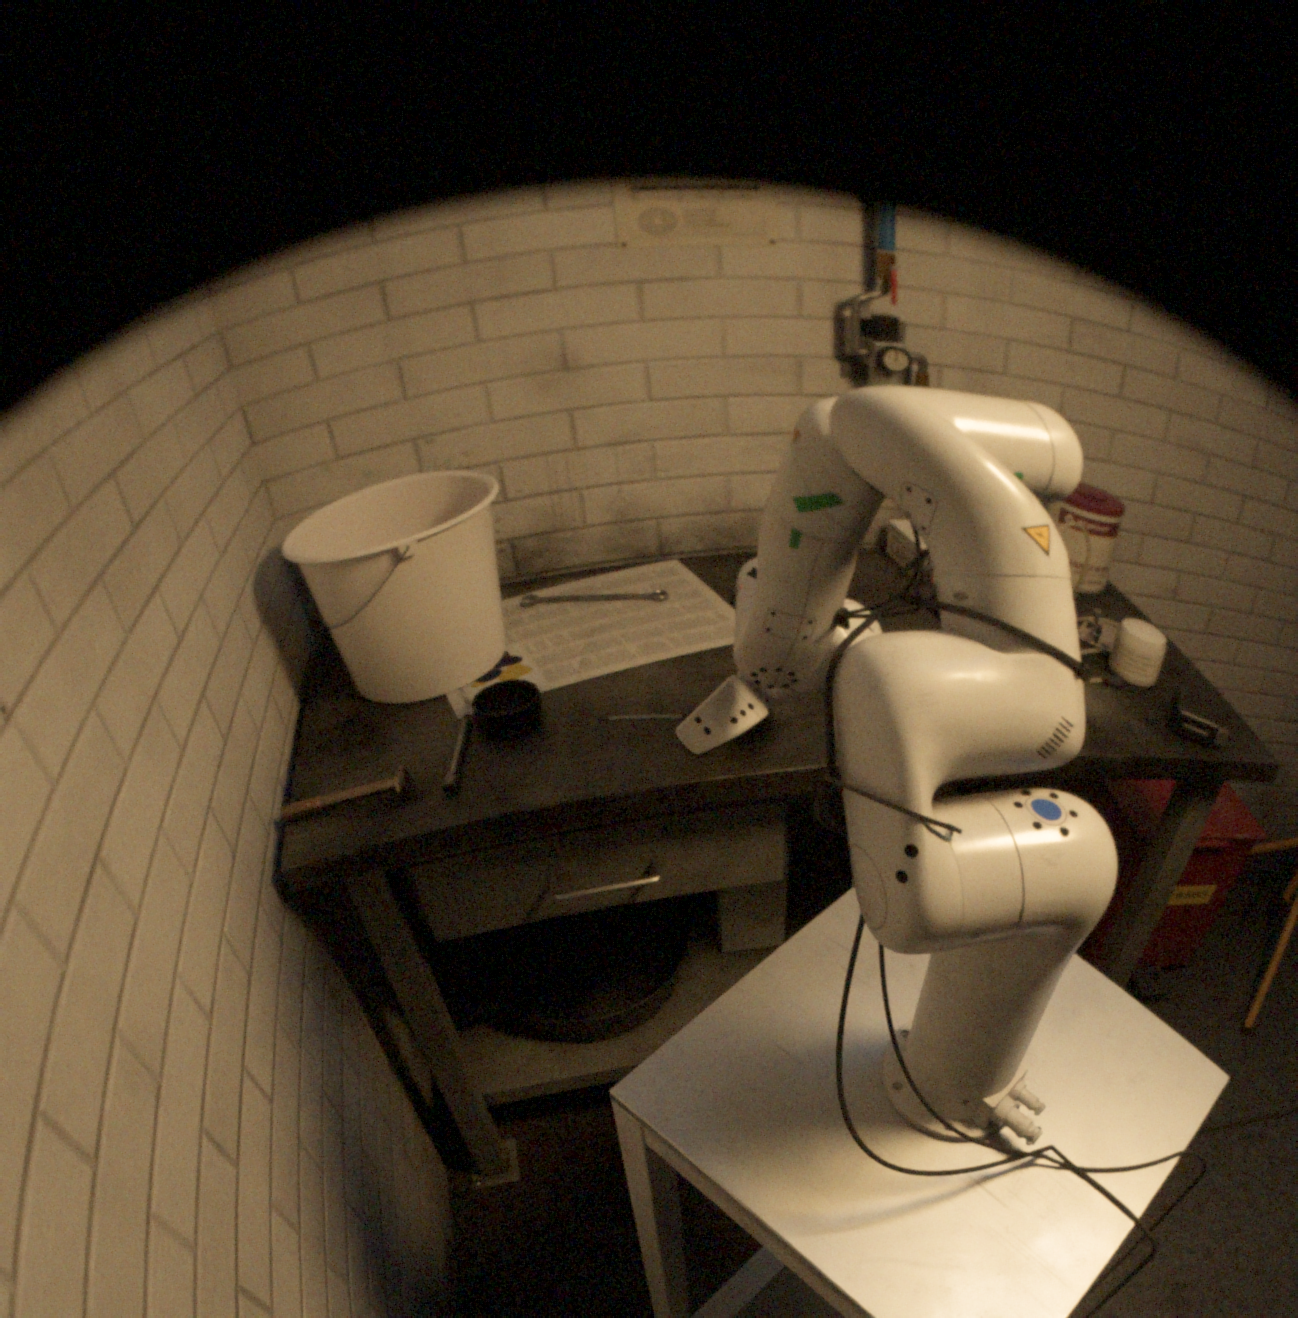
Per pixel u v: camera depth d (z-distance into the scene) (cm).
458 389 87.3
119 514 53.2
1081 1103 76.9
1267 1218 165.1
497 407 91.6
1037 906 51.2
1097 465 104.2
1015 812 49.8
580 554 119.2
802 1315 137.9
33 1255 44.5
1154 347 77.8
